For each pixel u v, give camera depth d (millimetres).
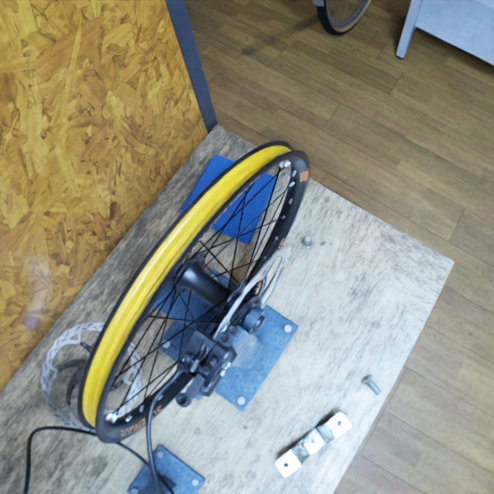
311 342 770
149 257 349
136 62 660
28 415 691
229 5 2466
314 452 675
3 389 711
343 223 887
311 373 743
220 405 714
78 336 767
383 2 2477
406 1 2484
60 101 557
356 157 1972
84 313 791
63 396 712
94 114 630
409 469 1345
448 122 2064
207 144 981
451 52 2288
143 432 687
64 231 692
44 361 742
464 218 1820
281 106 2112
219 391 718
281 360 754
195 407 712
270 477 654
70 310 793
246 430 693
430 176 1922
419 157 1970
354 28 2371
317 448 677
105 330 338
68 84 556
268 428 695
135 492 626
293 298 811
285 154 468
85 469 651
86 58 563
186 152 948
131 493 629
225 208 382
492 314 1614
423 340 1573
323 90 2159
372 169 1941
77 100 585
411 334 774
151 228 881
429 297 808
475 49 1995
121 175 769
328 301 808
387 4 2469
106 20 562
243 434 690
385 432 1412
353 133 2035
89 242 773
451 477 1325
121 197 802
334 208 903
